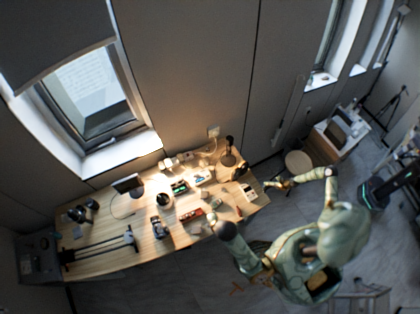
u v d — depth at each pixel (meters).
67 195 0.942
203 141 1.292
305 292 0.395
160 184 1.115
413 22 1.196
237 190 1.095
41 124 0.631
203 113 1.076
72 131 0.875
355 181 2.002
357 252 0.238
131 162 1.070
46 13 0.317
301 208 1.846
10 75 0.346
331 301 0.953
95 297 1.110
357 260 1.357
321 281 0.445
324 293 0.399
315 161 1.951
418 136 1.003
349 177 2.048
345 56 1.408
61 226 0.851
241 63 0.918
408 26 1.322
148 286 1.313
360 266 1.300
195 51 0.740
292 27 0.859
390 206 1.692
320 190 1.968
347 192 1.916
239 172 1.073
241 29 0.750
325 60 1.623
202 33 0.685
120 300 1.158
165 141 1.092
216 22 0.671
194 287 1.348
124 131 1.120
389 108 2.340
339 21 1.225
